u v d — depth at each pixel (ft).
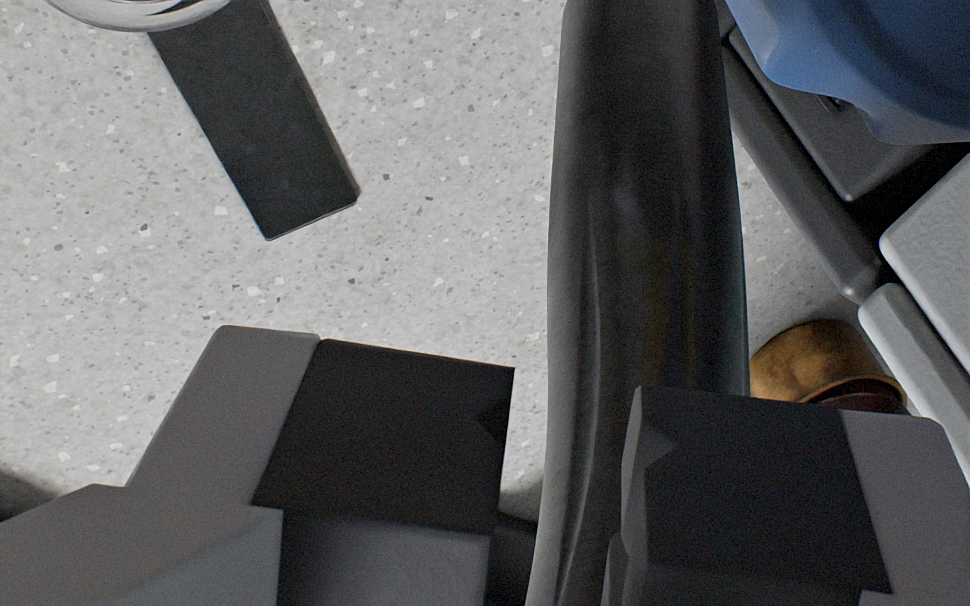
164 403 1.296
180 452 0.193
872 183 1.001
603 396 0.329
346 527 0.185
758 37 0.262
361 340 1.325
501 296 1.347
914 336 0.926
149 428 1.310
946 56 0.261
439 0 1.112
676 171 0.397
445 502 0.190
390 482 0.193
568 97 0.452
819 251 1.005
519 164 1.248
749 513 0.196
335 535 0.186
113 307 1.205
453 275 1.309
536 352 1.413
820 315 1.520
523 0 1.138
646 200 0.385
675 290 0.357
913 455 0.215
